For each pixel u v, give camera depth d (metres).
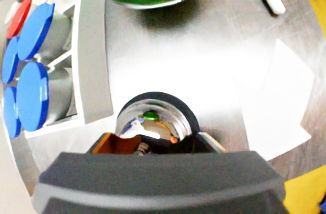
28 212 0.175
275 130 0.125
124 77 0.137
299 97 0.112
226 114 0.131
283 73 0.111
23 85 0.065
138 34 0.125
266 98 0.120
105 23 0.126
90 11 0.095
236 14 0.106
